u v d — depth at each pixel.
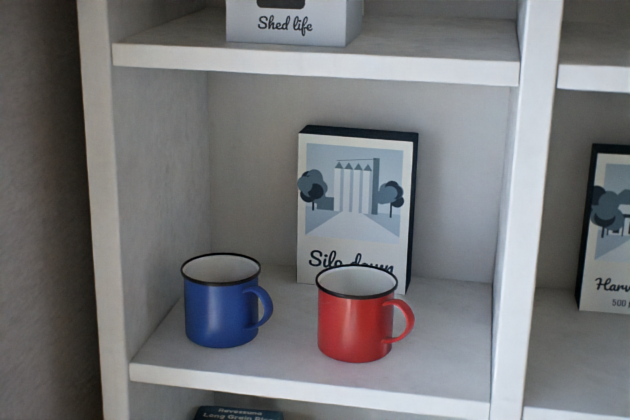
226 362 0.971
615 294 1.092
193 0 1.089
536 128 0.805
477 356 0.992
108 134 0.884
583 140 1.105
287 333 1.037
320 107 1.154
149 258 1.008
